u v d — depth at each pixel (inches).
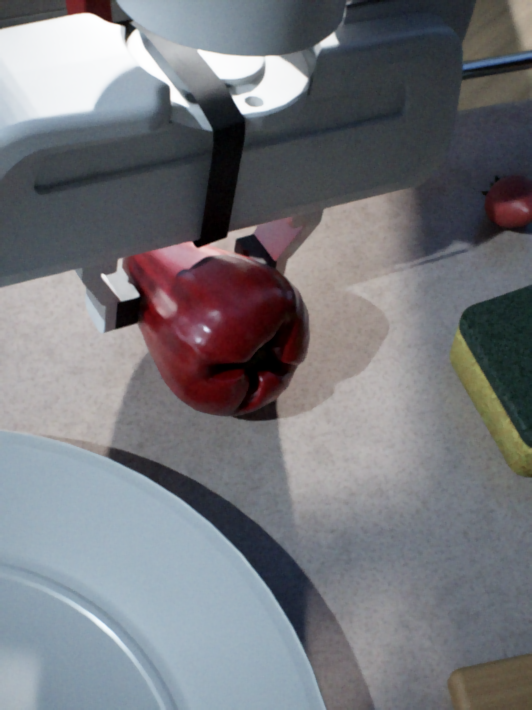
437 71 17.60
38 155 15.08
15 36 15.55
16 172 15.00
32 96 14.74
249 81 16.13
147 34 16.44
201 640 17.03
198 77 15.87
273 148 17.11
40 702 16.77
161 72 16.03
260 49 14.68
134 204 16.55
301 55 16.78
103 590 17.53
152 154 16.22
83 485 17.89
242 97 15.91
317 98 16.83
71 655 17.11
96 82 15.12
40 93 14.80
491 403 18.77
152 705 16.79
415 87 17.64
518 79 29.90
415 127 18.26
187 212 17.16
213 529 17.49
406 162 18.72
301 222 19.00
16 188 15.30
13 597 17.50
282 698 16.42
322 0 14.64
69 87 14.97
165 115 15.65
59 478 17.95
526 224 20.71
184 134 16.24
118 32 15.93
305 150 17.45
